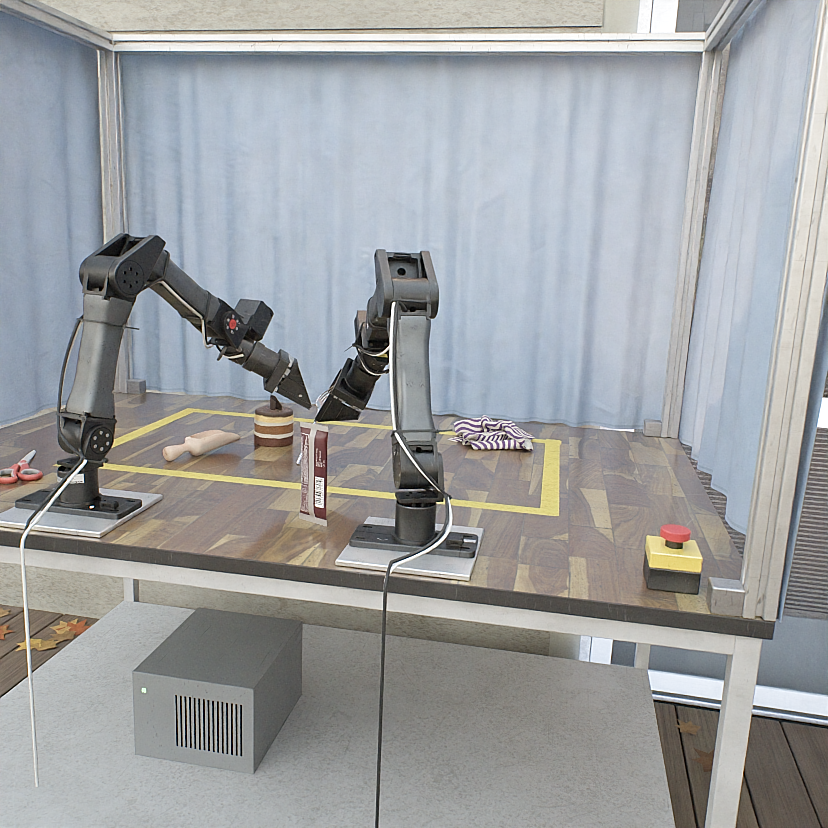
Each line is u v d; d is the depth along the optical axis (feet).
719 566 3.926
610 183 6.434
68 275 6.714
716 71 5.925
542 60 6.300
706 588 3.665
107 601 8.997
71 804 5.052
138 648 6.937
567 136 6.385
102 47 6.628
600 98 6.272
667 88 6.214
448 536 3.920
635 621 3.478
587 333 6.656
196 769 5.422
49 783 5.232
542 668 6.885
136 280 4.240
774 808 6.436
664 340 6.563
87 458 4.153
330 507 4.534
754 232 4.749
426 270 4.109
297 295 7.101
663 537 3.642
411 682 6.583
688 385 6.332
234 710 5.315
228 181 7.015
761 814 6.361
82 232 6.887
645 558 3.768
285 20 7.304
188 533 4.062
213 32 7.479
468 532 4.158
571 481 5.223
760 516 3.287
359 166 6.785
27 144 6.122
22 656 8.205
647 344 6.647
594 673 6.841
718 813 3.619
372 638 7.273
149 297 7.382
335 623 8.430
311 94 6.700
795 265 3.073
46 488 4.657
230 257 7.152
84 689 6.297
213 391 7.394
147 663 5.512
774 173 4.175
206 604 8.717
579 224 6.521
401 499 3.855
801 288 3.088
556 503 4.765
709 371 5.718
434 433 3.917
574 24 6.804
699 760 6.978
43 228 6.377
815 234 3.065
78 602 9.079
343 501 4.645
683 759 7.005
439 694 6.428
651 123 6.272
